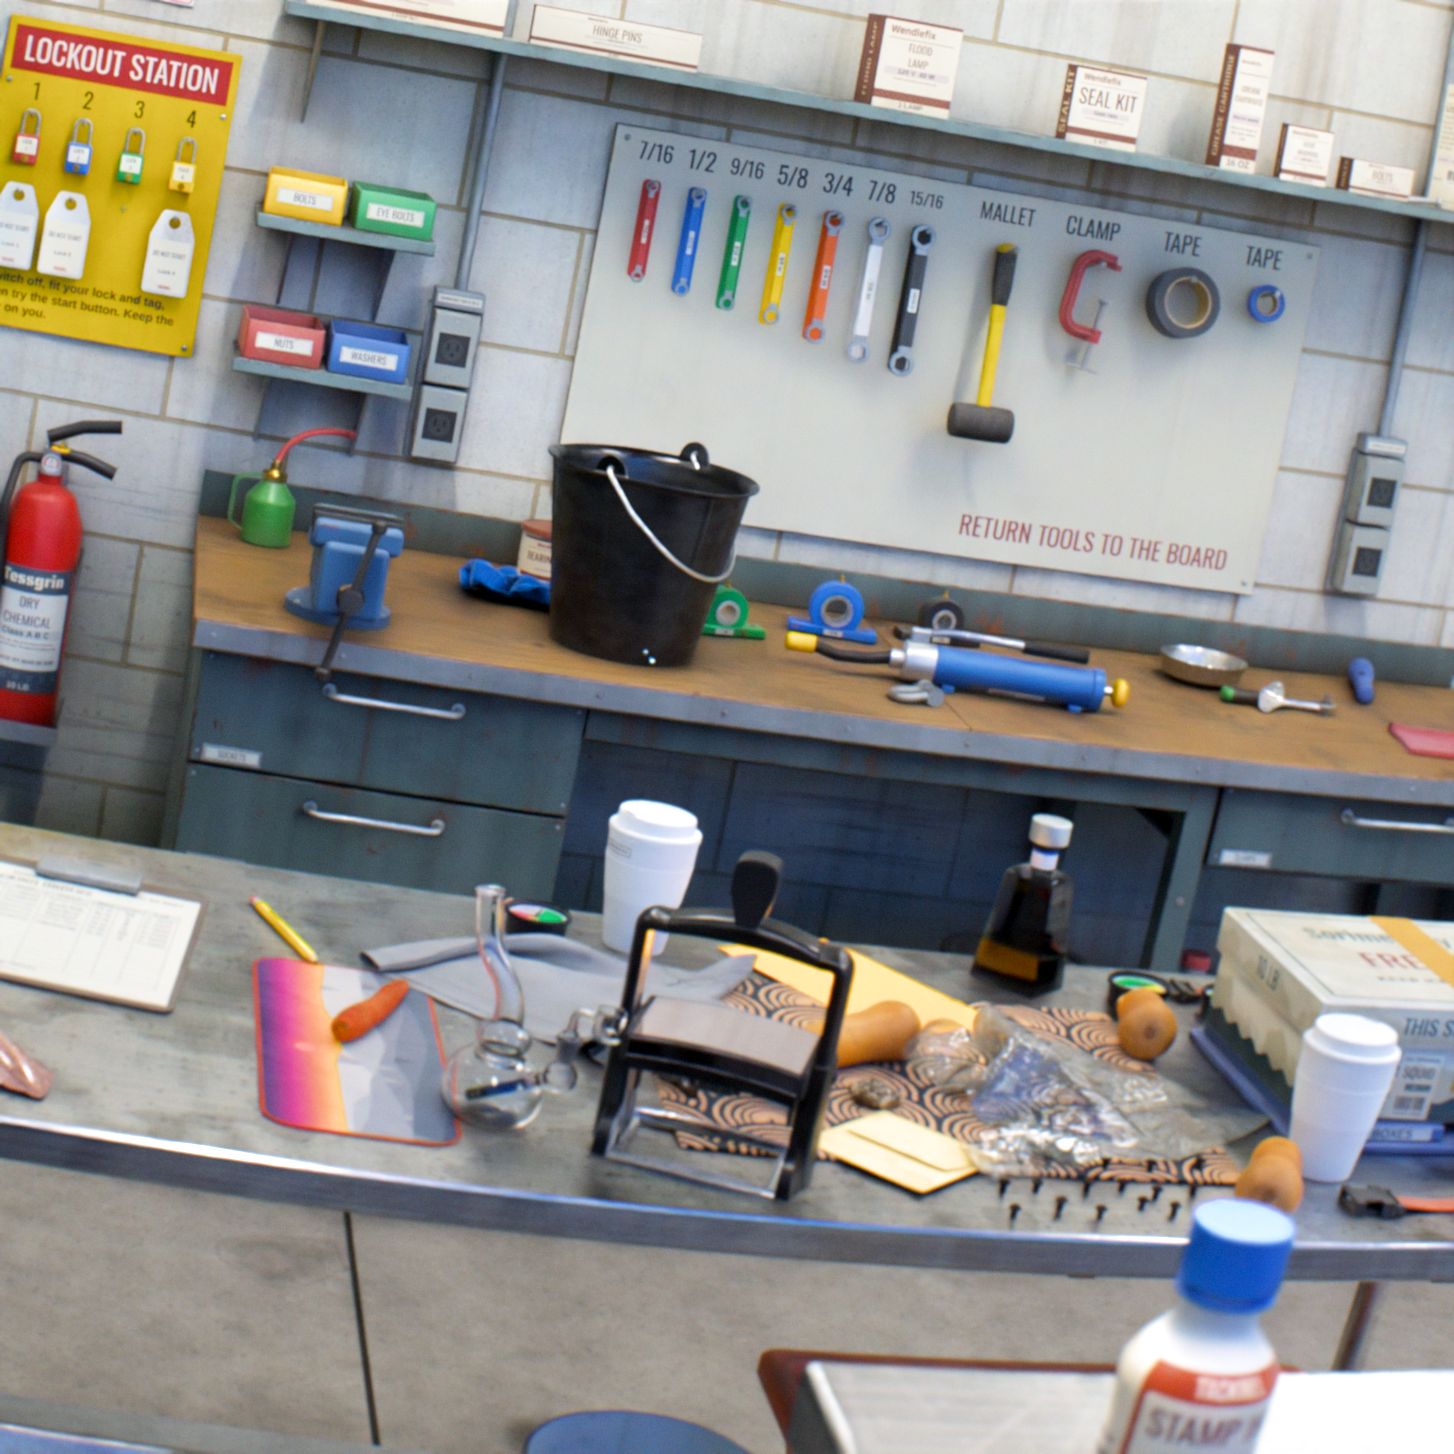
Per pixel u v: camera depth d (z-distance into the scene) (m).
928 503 4.520
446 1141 2.075
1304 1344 3.760
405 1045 2.270
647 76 4.206
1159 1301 3.887
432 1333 3.459
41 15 4.325
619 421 4.450
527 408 4.445
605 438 4.448
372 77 4.394
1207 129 4.571
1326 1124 2.234
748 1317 3.668
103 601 4.372
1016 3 4.521
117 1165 1.965
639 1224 2.018
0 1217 3.547
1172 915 3.939
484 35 4.187
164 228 4.331
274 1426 3.110
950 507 4.525
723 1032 2.118
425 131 4.408
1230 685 4.349
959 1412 0.672
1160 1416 0.600
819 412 4.491
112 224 4.341
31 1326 3.242
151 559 4.379
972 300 4.516
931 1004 2.594
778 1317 3.681
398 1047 2.262
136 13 4.344
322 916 2.573
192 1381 3.187
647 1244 2.020
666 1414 3.324
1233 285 4.572
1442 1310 3.919
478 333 4.373
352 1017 2.245
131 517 4.372
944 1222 2.065
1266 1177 2.116
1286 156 4.415
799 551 4.511
